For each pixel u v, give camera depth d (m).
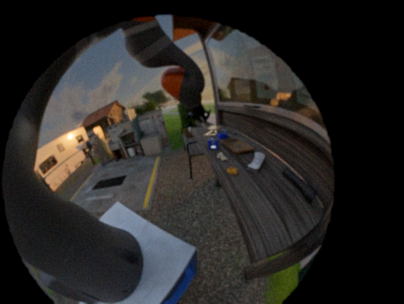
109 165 3.352
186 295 0.605
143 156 3.127
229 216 1.107
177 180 1.864
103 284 0.127
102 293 0.122
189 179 1.810
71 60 0.057
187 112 2.604
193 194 1.522
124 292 0.152
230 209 1.173
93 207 1.788
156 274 0.200
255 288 0.450
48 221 0.075
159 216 1.357
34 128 0.079
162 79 0.296
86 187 2.539
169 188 1.747
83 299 0.110
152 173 2.234
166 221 1.274
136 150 3.563
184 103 0.397
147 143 2.817
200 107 0.437
